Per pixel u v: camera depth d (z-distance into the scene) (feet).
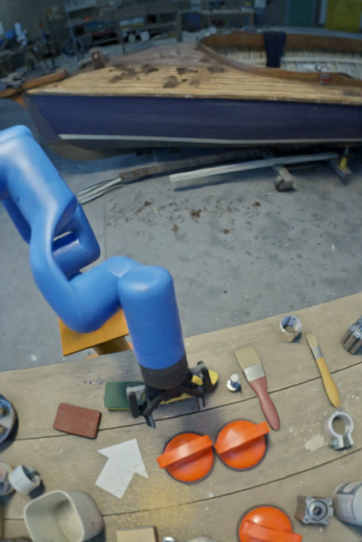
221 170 7.583
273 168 7.941
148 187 8.454
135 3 22.522
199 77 5.482
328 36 8.875
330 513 1.459
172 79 5.447
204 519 1.715
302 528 1.602
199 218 7.473
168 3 17.952
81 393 2.346
